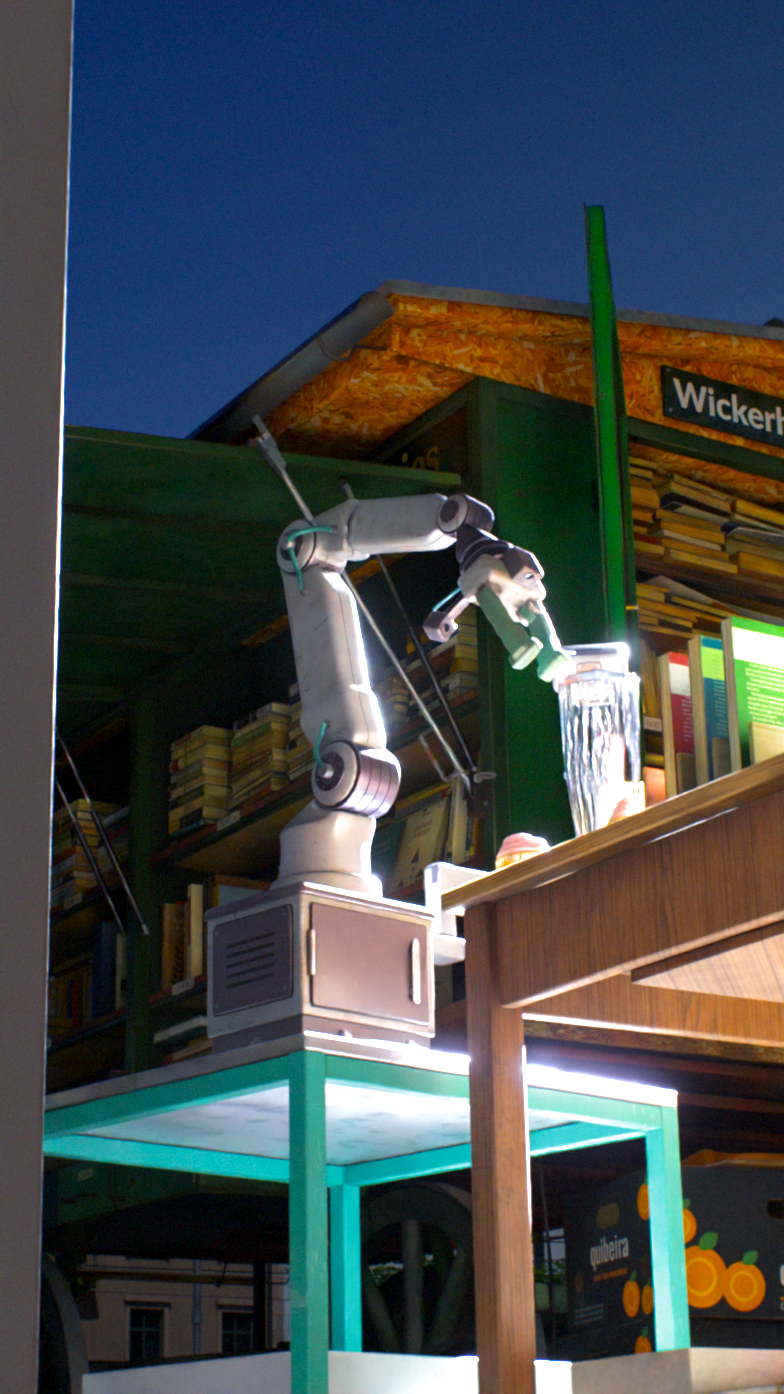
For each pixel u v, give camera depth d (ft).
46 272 1.130
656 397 17.641
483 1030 7.990
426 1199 16.218
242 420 17.523
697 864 7.261
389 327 16.508
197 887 19.562
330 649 9.303
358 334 16.309
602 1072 16.493
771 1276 13.895
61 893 21.784
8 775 1.049
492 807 15.811
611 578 13.925
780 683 7.477
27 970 1.026
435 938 9.530
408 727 17.063
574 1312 14.683
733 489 18.349
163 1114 8.767
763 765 6.948
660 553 17.333
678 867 7.335
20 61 1.159
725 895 7.131
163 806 20.356
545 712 16.282
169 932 19.760
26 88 1.155
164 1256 24.850
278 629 20.882
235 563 17.819
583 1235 14.663
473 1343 18.036
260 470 16.139
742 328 17.583
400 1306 23.387
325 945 8.748
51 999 22.896
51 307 1.125
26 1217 0.995
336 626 9.335
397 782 9.136
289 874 9.061
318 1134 7.663
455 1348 17.944
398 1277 24.147
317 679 9.318
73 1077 22.622
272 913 8.820
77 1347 20.360
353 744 9.067
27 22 1.167
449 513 8.994
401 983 8.958
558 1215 22.564
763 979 7.524
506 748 16.005
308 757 18.454
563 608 16.620
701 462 17.886
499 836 15.774
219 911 9.036
